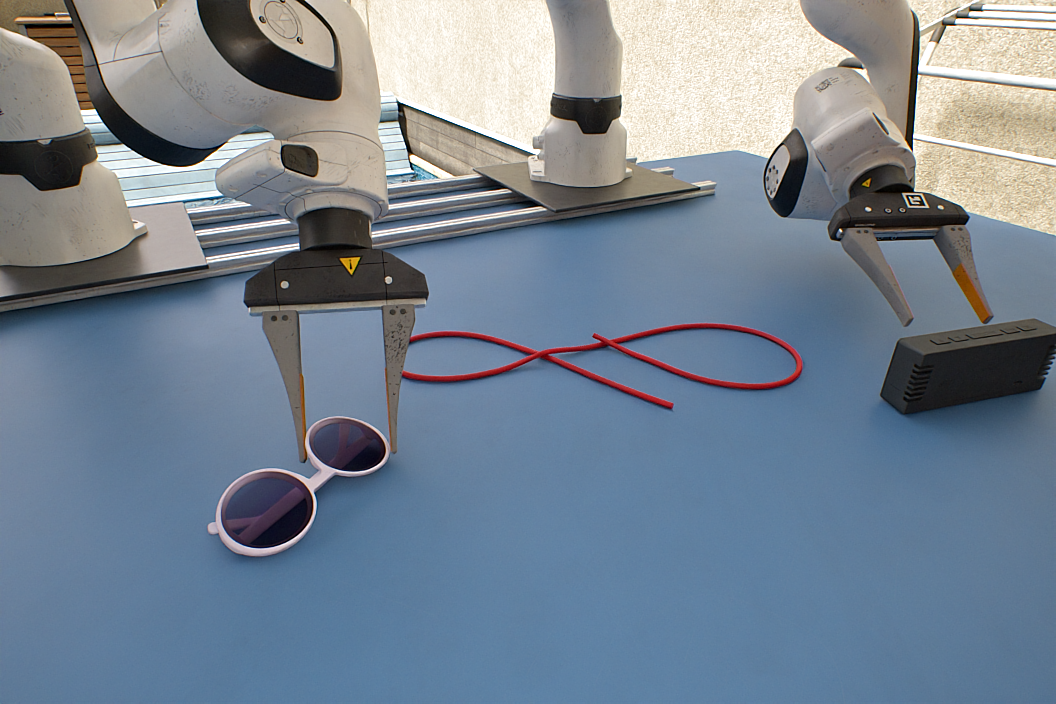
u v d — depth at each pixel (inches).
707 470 20.36
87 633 14.99
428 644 14.87
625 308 30.46
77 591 16.00
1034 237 40.13
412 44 175.08
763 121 86.36
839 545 17.70
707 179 51.01
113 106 19.32
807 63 79.10
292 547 17.35
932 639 15.18
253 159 18.26
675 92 98.47
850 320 29.71
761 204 45.36
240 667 14.30
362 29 21.91
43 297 29.76
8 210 30.15
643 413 23.02
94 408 22.78
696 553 17.38
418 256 35.82
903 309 24.78
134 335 27.46
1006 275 34.70
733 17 86.58
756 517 18.59
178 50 17.62
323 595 16.01
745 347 27.34
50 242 30.89
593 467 20.40
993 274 34.79
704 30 91.15
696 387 24.56
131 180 160.56
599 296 31.59
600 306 30.61
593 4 39.13
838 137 27.29
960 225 27.09
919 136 60.48
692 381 24.93
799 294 32.15
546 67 125.27
